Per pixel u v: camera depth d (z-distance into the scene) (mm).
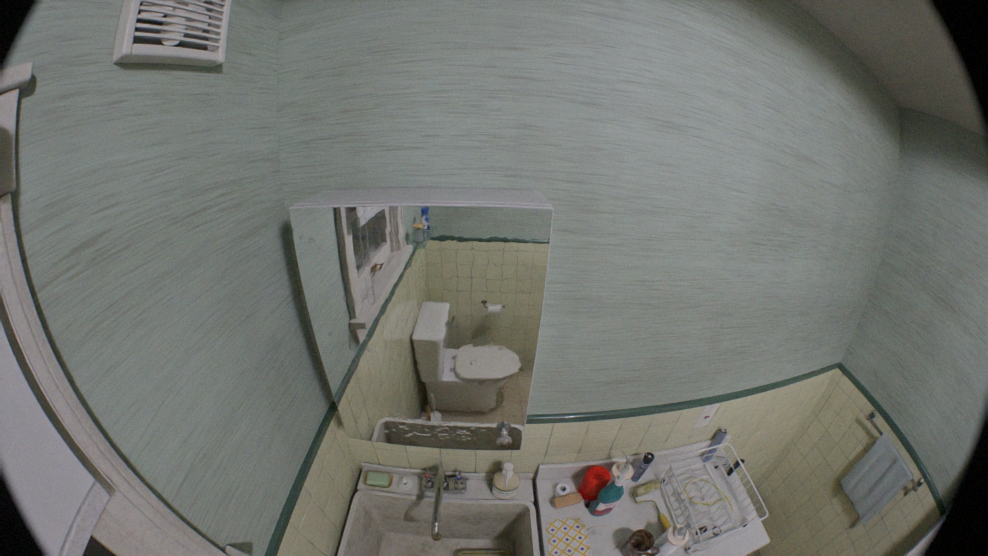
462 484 886
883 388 524
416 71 505
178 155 294
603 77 504
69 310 127
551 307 696
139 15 120
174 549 167
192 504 255
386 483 879
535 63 499
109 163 174
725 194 583
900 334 480
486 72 508
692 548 604
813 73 423
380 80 510
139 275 245
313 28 456
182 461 269
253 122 455
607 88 512
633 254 645
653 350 750
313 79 501
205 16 239
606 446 900
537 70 504
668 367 776
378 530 924
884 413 473
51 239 100
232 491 358
